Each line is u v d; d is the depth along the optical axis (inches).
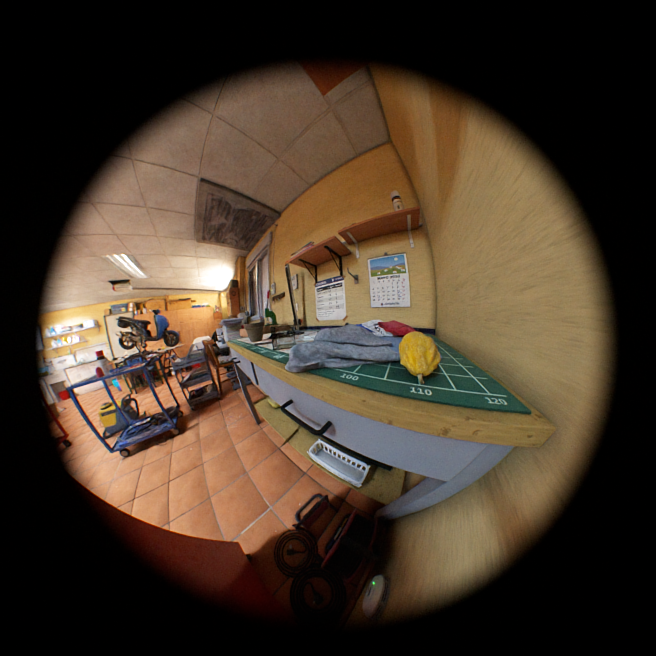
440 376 5.08
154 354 43.56
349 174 17.96
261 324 20.88
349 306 32.93
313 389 6.60
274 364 9.39
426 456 3.52
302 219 34.08
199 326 113.45
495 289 3.70
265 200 29.48
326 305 37.47
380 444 5.13
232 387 56.46
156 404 27.21
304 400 8.39
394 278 23.66
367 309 30.03
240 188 19.35
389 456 4.88
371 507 11.18
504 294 2.97
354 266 28.86
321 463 15.60
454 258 8.70
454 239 7.27
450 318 12.75
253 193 23.97
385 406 4.15
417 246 18.16
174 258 36.84
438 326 18.55
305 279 40.33
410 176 10.03
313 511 8.23
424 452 3.59
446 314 14.25
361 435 5.82
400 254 20.98
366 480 12.88
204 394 40.72
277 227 43.90
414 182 10.04
